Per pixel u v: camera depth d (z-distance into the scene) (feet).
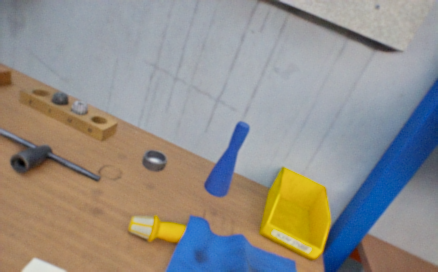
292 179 2.041
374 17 1.574
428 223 1.998
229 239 1.521
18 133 1.694
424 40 1.621
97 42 2.136
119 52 2.121
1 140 1.590
